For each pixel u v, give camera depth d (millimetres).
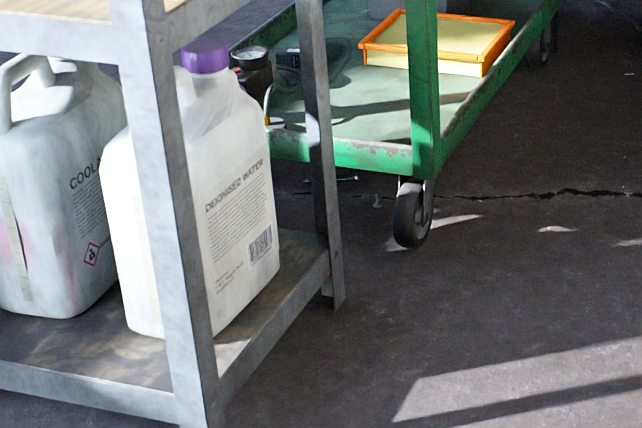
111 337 1324
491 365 1441
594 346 1476
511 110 2121
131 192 1227
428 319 1529
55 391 1280
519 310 1548
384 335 1497
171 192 1104
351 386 1404
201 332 1196
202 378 1210
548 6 2145
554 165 1925
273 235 1406
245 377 1313
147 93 1059
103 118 1351
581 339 1490
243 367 1305
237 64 1825
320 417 1352
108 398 1262
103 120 1352
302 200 1818
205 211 1251
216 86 1301
